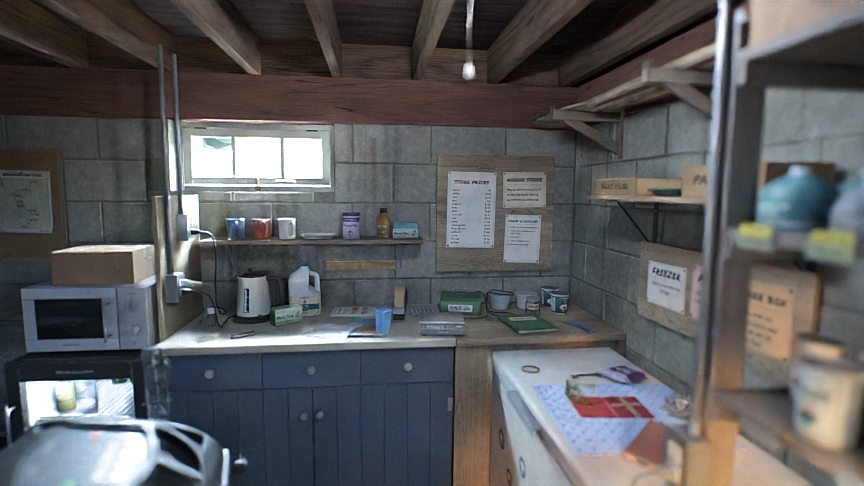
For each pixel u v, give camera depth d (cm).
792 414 74.4
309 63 233.1
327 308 235.7
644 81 129.3
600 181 177.3
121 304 180.6
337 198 236.4
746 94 78.2
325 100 230.3
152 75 218.9
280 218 233.9
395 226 228.7
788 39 67.4
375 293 244.5
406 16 197.2
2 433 226.6
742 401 79.0
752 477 105.9
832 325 109.1
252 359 182.2
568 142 249.0
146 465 85.7
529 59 247.2
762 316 125.3
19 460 79.0
